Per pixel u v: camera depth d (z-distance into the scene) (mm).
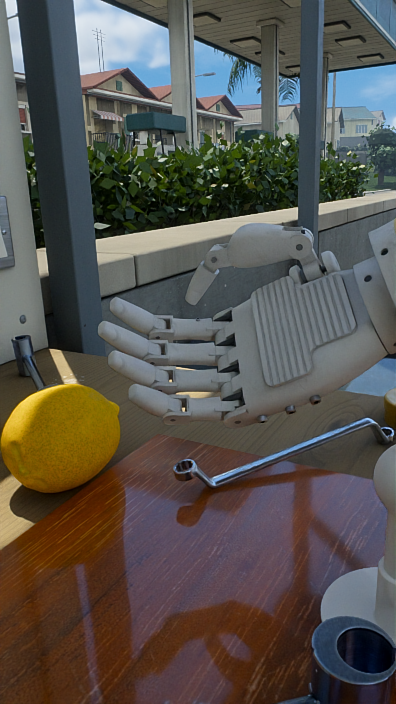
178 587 291
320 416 501
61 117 668
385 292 274
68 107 677
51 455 356
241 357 323
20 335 707
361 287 281
